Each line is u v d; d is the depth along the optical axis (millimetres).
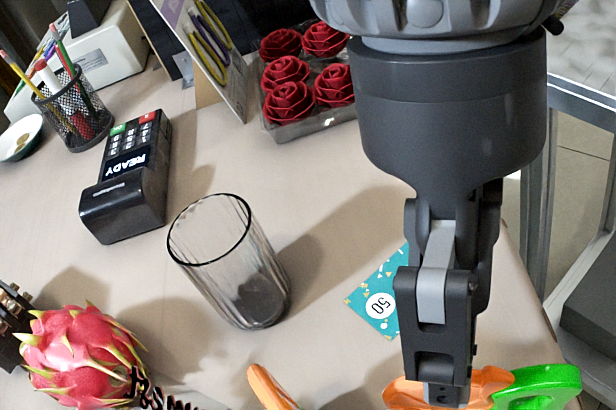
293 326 405
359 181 489
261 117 608
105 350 368
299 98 548
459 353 176
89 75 786
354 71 184
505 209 1492
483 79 155
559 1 144
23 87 797
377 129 183
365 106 185
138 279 493
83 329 372
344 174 501
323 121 566
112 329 387
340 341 383
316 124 566
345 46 657
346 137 536
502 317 353
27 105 808
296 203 495
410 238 211
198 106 662
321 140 545
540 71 164
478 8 139
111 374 347
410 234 211
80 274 525
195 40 542
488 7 138
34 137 732
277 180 525
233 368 395
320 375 369
